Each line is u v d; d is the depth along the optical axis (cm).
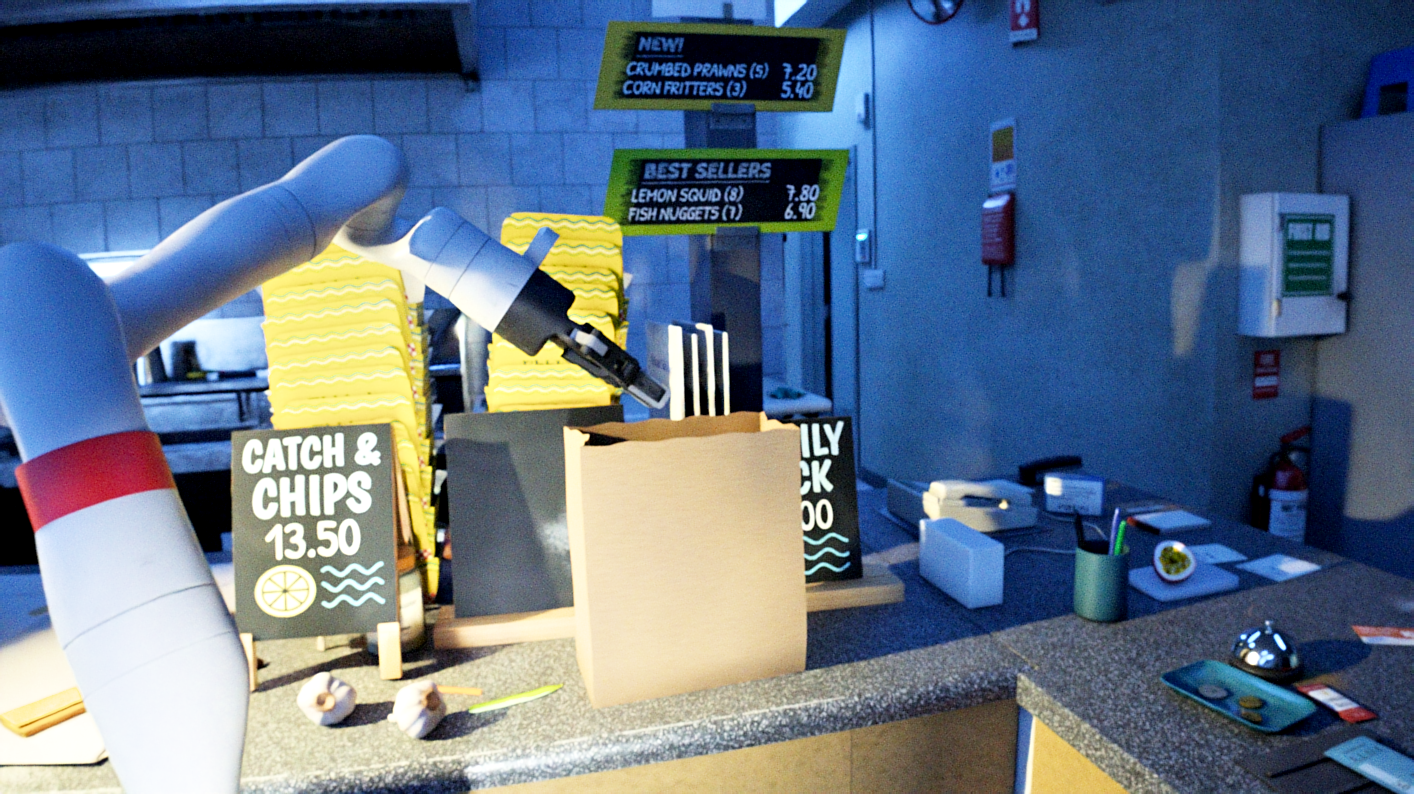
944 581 122.3
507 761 84.2
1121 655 99.6
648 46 144.3
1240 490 265.7
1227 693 87.7
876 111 482.3
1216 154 249.6
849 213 620.6
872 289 503.5
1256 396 262.2
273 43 289.0
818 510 121.9
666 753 88.1
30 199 282.4
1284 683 89.0
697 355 131.9
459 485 113.7
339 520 102.6
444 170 317.6
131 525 43.7
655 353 141.0
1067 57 315.4
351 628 100.5
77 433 43.9
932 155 423.5
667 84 145.8
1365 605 107.1
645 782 90.8
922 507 150.3
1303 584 116.5
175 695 41.5
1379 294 240.7
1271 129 252.5
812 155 153.7
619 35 142.9
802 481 121.7
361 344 115.0
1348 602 108.7
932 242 429.6
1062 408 335.4
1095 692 91.2
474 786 83.8
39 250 46.4
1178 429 274.3
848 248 623.7
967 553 115.5
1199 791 71.5
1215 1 242.7
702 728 89.2
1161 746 79.4
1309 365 267.3
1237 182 251.2
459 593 112.9
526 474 115.3
